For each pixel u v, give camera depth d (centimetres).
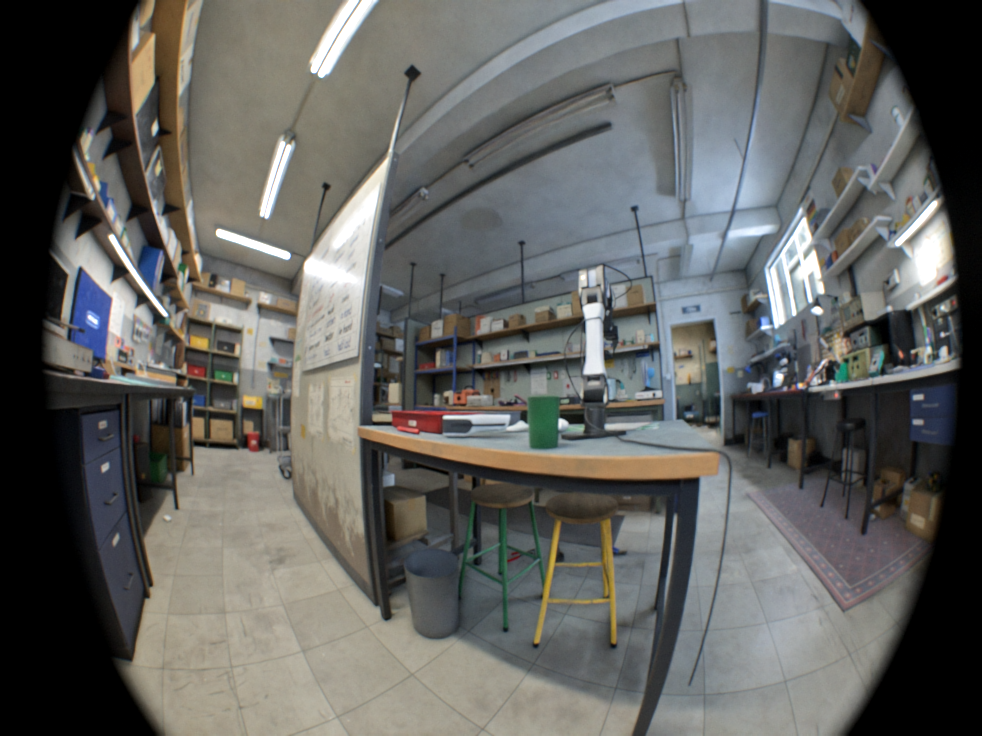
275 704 25.9
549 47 113.7
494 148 217.7
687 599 83.4
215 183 155.7
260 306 363.5
